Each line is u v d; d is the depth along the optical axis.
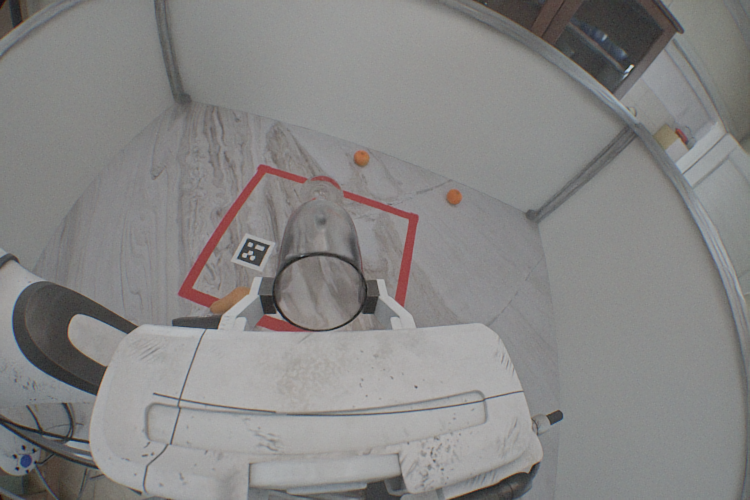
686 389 0.300
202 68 0.737
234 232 0.653
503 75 0.643
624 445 0.392
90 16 0.247
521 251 0.960
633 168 0.616
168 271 0.541
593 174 0.792
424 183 0.981
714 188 0.799
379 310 0.153
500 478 0.079
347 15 0.575
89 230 0.491
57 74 0.251
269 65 0.733
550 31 0.643
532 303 0.843
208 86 0.809
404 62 0.680
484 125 0.806
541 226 1.066
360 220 0.800
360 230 0.781
